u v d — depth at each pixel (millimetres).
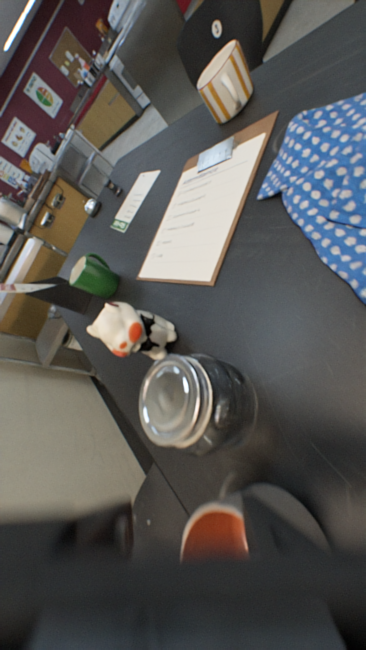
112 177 1000
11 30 5488
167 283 402
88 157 3361
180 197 479
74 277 529
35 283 674
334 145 246
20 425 993
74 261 916
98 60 4154
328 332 200
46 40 6684
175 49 1566
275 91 390
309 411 189
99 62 4174
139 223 592
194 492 230
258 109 406
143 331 271
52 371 1587
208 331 296
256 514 70
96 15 7220
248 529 71
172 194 520
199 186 441
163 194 555
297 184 249
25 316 1819
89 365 1674
